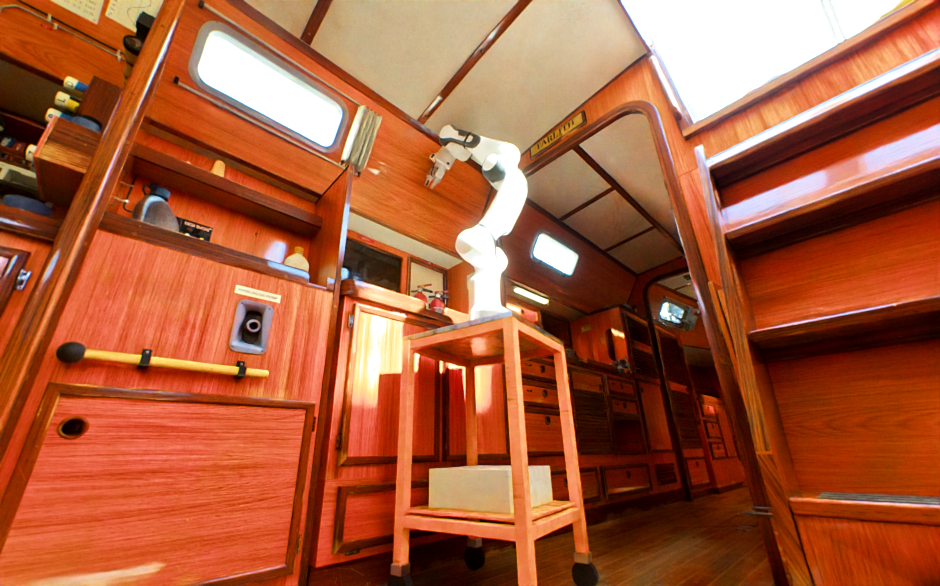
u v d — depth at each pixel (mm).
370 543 1070
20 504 671
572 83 1707
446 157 1749
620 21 1485
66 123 851
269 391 1018
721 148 1285
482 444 1487
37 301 738
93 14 1111
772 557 945
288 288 1136
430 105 1727
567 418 1192
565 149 1821
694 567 1215
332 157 1608
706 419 3429
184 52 1251
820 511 538
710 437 3297
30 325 723
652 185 2096
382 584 1112
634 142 1800
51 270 764
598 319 3000
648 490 2335
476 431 1397
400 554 984
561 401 1219
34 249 799
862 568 503
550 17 1454
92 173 855
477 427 1494
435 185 1942
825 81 1113
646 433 2565
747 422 1047
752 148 1054
